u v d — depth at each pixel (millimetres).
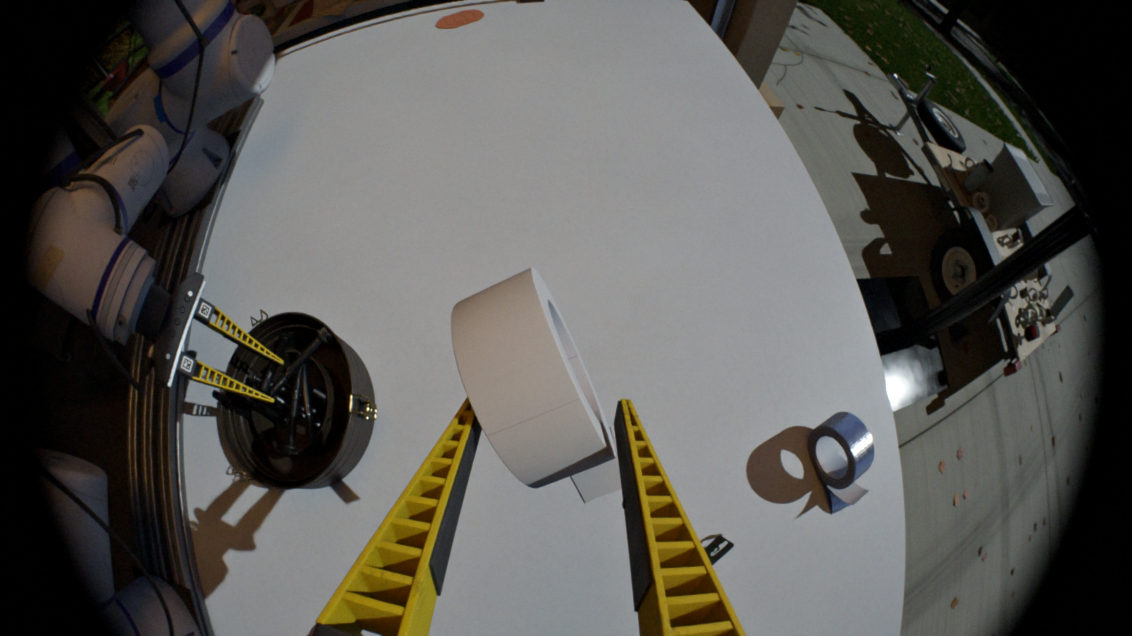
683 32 791
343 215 568
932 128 1421
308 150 619
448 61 707
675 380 502
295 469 438
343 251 546
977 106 2677
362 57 726
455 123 637
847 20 2572
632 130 643
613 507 448
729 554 428
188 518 384
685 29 798
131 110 281
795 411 492
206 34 271
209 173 520
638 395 494
